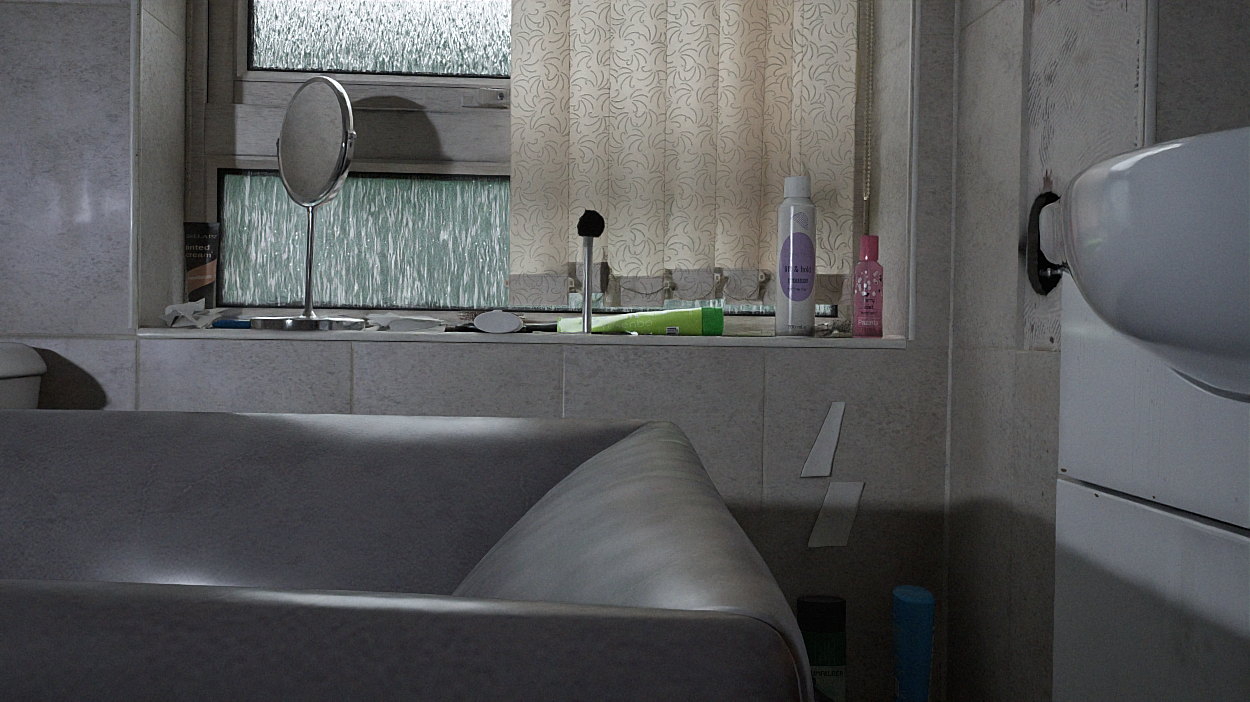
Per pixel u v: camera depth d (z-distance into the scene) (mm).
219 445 915
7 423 944
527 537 587
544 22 1558
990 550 1376
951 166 1513
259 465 895
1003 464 1341
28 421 946
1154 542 790
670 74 1583
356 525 855
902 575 1518
